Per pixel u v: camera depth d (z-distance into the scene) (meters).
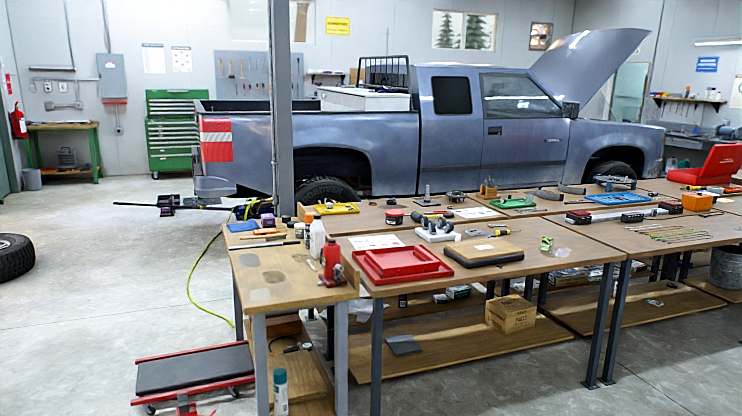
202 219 5.986
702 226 3.222
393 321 3.660
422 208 3.497
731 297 3.679
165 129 7.780
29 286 4.098
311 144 4.520
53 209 6.257
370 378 2.619
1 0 6.938
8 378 2.903
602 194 3.945
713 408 2.778
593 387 2.928
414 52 9.509
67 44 7.487
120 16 7.637
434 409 2.719
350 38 8.998
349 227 3.042
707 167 4.285
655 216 3.424
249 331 3.092
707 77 7.997
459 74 5.086
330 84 9.086
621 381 3.004
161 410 2.663
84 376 2.937
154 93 7.659
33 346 3.235
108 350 3.209
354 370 2.686
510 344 2.977
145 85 8.007
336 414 2.367
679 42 8.397
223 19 8.165
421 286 2.259
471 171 5.252
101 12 7.535
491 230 3.045
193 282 4.242
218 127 4.259
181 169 8.035
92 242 5.136
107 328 3.475
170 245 5.100
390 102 4.744
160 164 7.888
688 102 8.308
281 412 2.322
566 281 3.804
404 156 4.912
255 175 4.441
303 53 8.748
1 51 6.773
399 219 3.094
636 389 2.931
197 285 4.186
